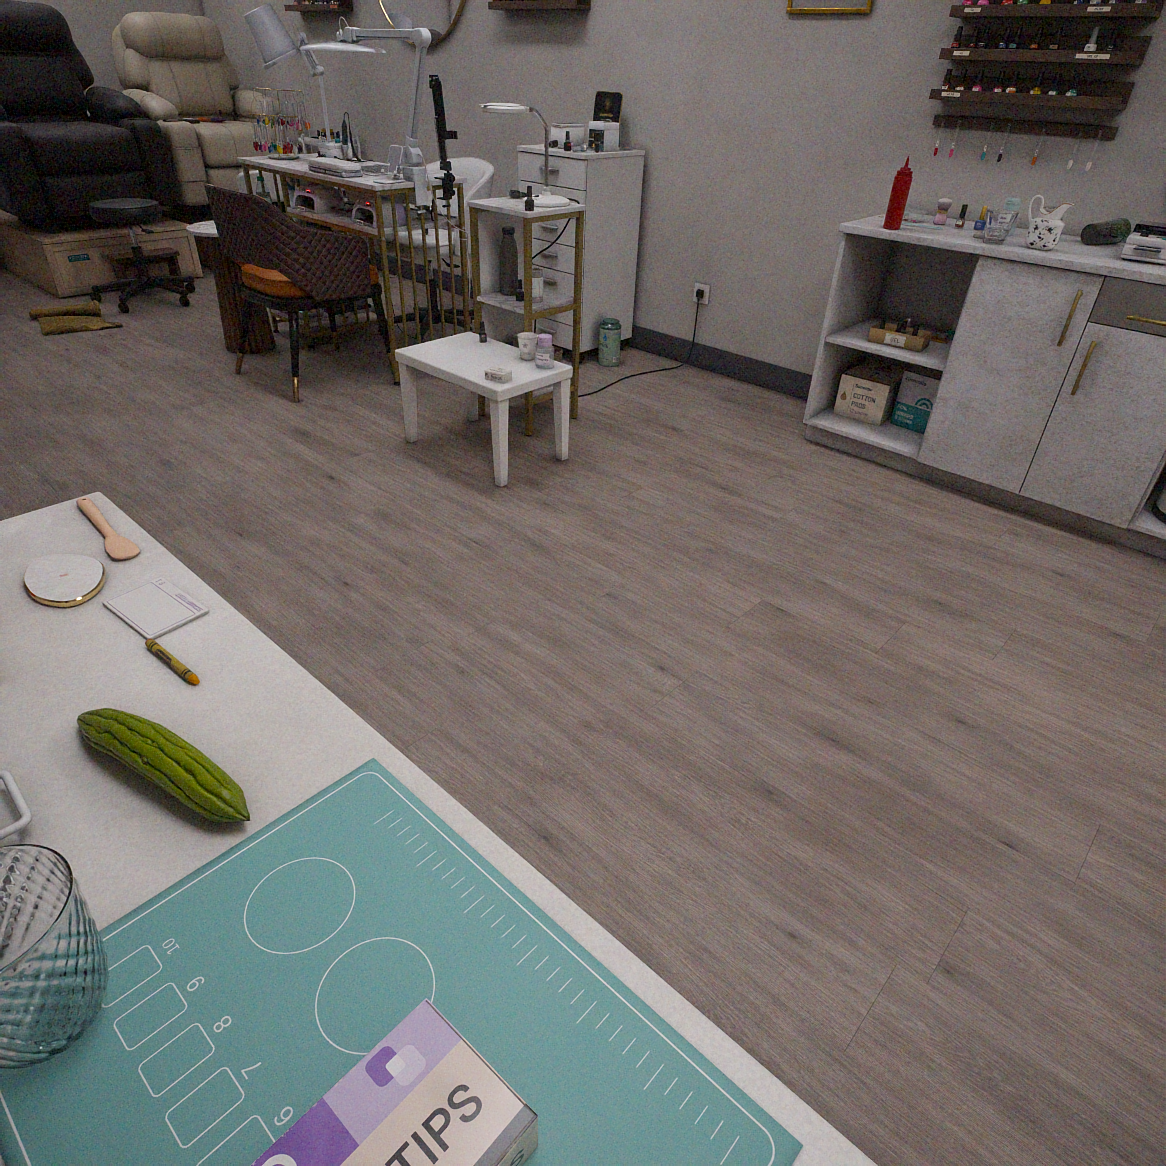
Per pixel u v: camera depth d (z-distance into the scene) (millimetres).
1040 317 2299
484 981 459
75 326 3889
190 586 787
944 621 2072
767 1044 1157
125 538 849
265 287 3084
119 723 578
